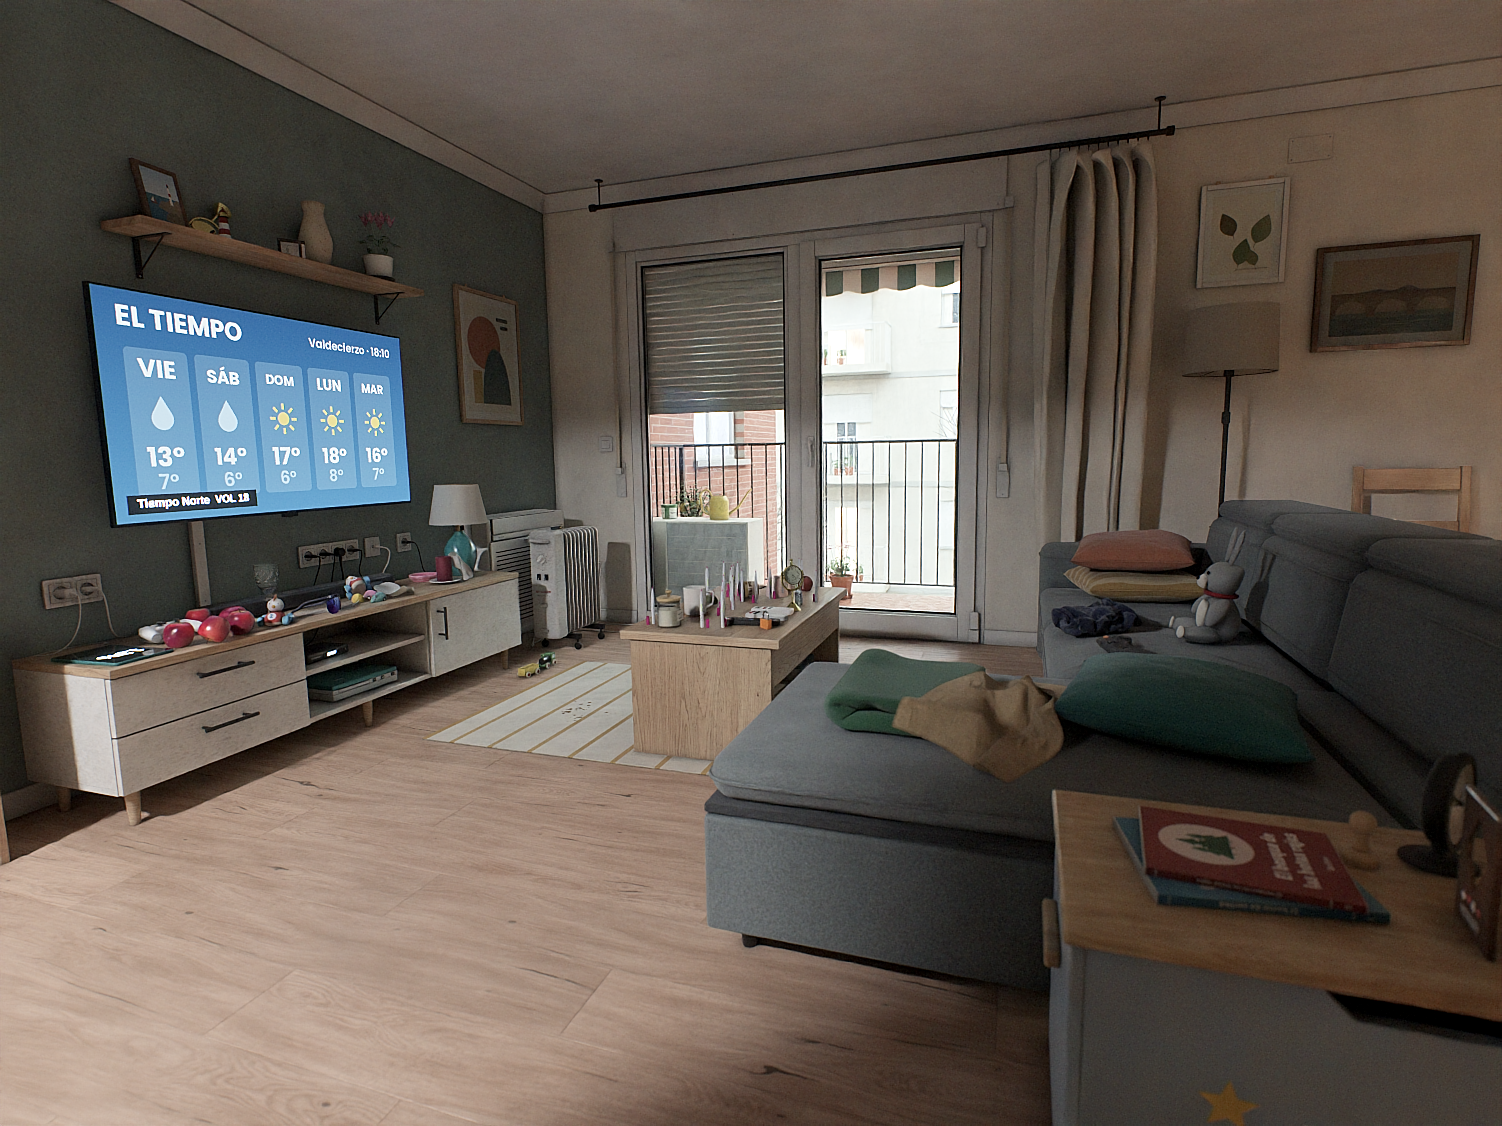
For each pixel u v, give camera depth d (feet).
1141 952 2.913
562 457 15.771
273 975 5.079
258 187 9.630
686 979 4.974
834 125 12.035
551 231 15.235
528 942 5.381
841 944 4.863
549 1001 4.793
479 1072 4.248
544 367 15.433
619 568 15.658
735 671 8.254
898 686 5.798
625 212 14.632
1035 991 4.811
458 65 10.014
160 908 5.867
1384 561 5.476
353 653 9.603
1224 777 4.497
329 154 10.589
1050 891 4.404
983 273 12.791
